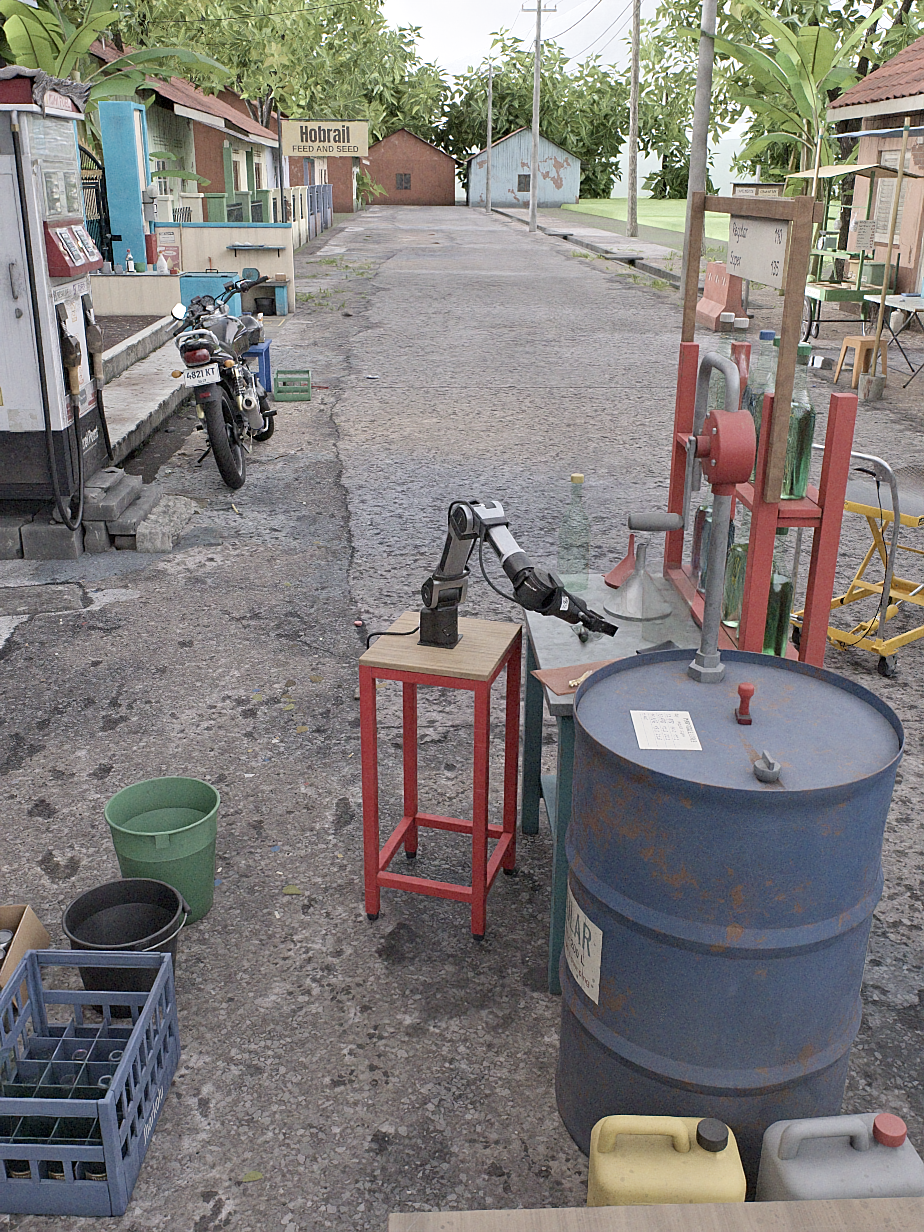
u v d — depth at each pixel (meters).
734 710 2.076
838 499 2.223
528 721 3.150
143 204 14.832
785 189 18.359
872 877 1.944
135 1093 2.118
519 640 2.832
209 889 2.891
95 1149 1.999
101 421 5.985
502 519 2.416
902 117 14.526
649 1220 0.947
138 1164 2.138
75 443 5.575
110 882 2.657
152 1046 2.219
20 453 5.414
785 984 1.905
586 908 2.048
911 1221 0.948
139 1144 2.141
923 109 13.933
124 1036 2.417
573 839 2.088
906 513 4.143
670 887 1.874
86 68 17.327
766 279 2.332
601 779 1.929
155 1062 2.240
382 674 2.631
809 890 1.844
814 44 16.472
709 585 2.142
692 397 2.864
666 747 1.936
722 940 1.865
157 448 7.856
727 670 2.245
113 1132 1.988
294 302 15.691
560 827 2.474
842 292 12.296
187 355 6.305
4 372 5.276
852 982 2.007
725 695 2.136
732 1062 1.958
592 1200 1.852
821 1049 2.005
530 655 3.079
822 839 1.814
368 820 2.783
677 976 1.924
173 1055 2.371
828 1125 1.818
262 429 7.344
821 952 1.907
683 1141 1.823
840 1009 2.001
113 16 14.844
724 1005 1.916
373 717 2.688
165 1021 2.306
